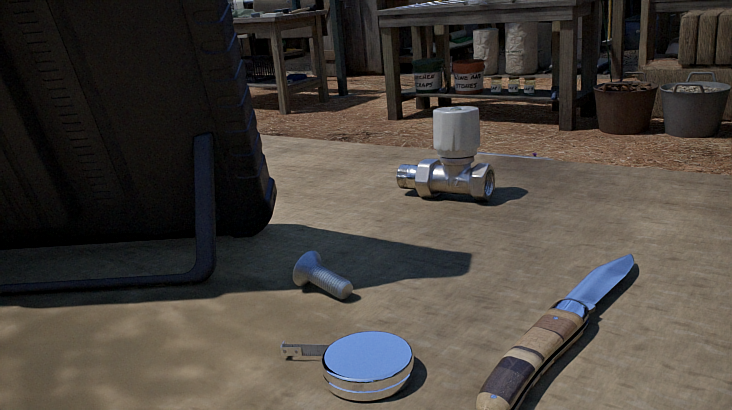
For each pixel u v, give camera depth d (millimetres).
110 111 398
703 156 3632
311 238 478
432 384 295
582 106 4778
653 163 3588
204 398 299
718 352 300
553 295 365
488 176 526
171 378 317
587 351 310
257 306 383
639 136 4149
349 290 379
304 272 389
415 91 5310
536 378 285
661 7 5785
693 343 308
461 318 349
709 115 3926
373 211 522
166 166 428
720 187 506
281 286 406
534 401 278
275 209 548
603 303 351
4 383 327
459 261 418
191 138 422
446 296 375
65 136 422
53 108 410
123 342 355
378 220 502
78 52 380
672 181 529
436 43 5504
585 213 478
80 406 302
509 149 4121
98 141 423
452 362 311
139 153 418
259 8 6847
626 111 4147
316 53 6198
